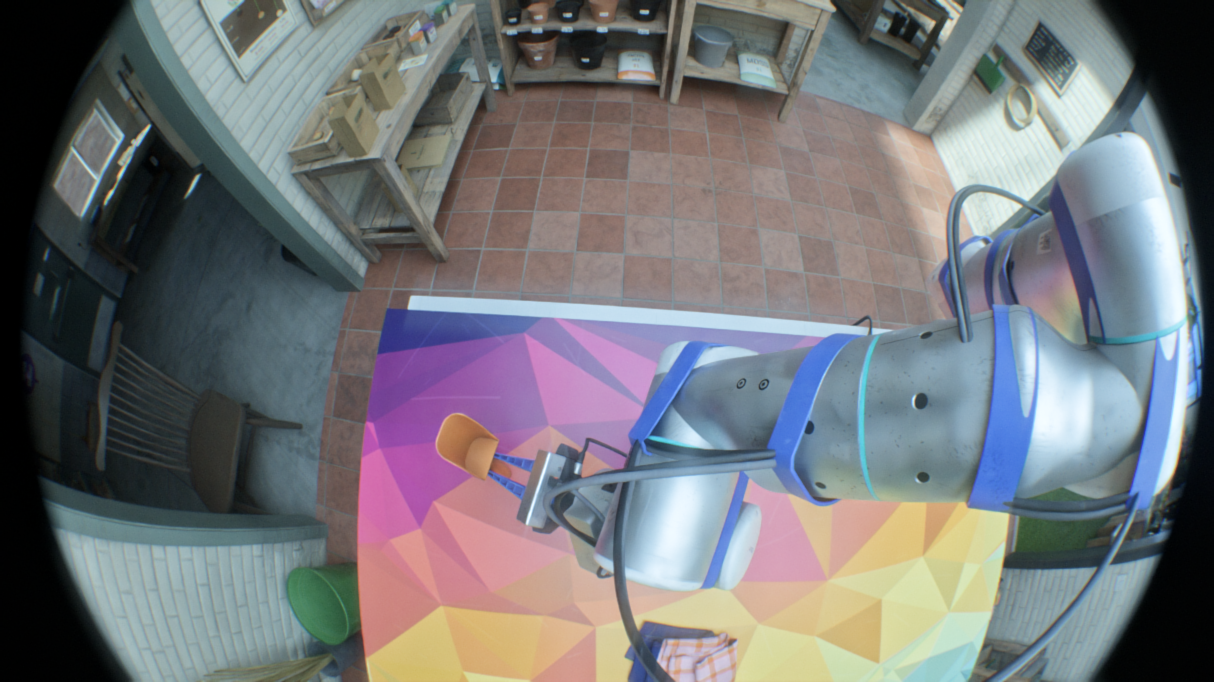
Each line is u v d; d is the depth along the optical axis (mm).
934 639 520
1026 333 108
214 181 2027
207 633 423
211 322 1614
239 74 604
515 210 1816
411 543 623
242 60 574
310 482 1386
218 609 534
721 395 280
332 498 1374
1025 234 180
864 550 622
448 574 608
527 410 710
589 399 719
